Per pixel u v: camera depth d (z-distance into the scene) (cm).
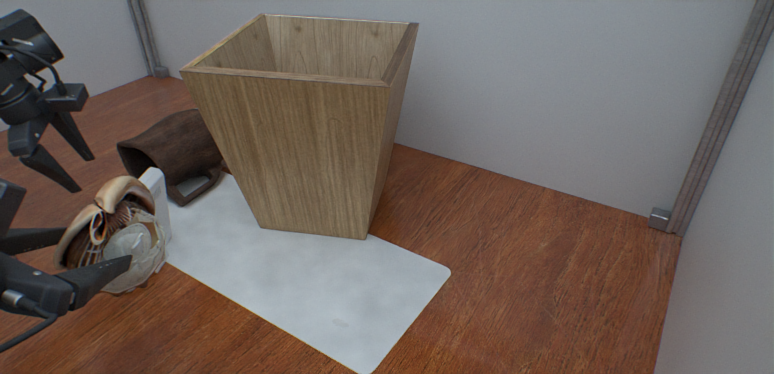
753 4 69.9
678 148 84.5
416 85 104.9
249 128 73.9
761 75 63.9
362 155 73.9
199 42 132.9
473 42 93.7
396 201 97.0
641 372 66.3
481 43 93.0
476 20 91.3
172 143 92.4
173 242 86.7
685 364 47.8
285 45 92.5
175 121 95.2
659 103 82.5
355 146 73.0
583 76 86.6
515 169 102.7
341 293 77.3
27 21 68.7
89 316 73.5
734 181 56.3
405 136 113.1
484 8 89.5
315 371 66.2
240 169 80.2
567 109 90.9
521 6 86.0
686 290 63.3
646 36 78.6
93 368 66.3
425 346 69.5
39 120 74.9
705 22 73.8
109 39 134.2
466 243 87.1
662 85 80.9
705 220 68.2
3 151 111.5
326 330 71.5
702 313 48.3
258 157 77.7
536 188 100.9
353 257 83.9
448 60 98.2
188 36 133.9
